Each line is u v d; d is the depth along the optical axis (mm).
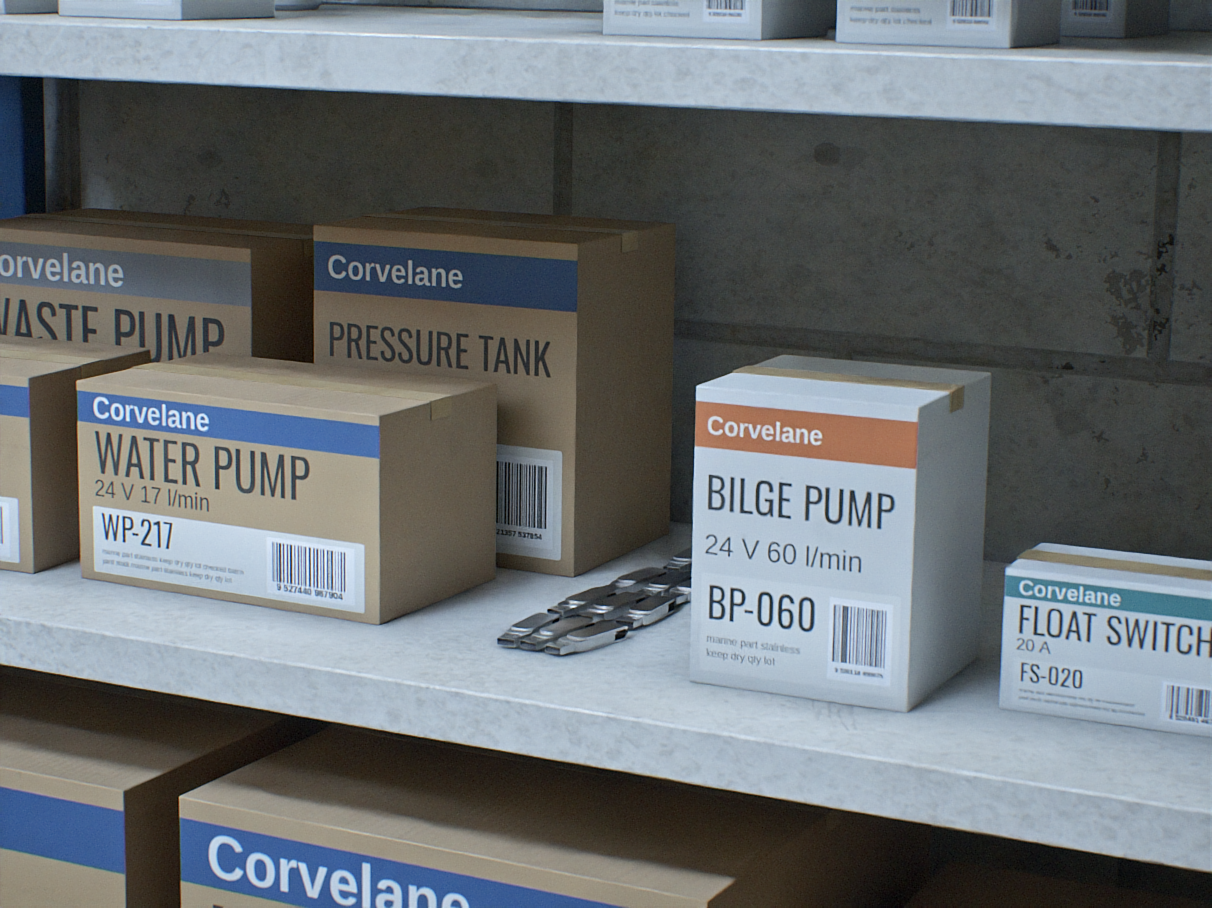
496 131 1958
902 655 1434
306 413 1602
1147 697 1412
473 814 1598
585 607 1635
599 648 1560
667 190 1903
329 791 1636
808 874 1592
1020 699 1443
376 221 1797
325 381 1690
